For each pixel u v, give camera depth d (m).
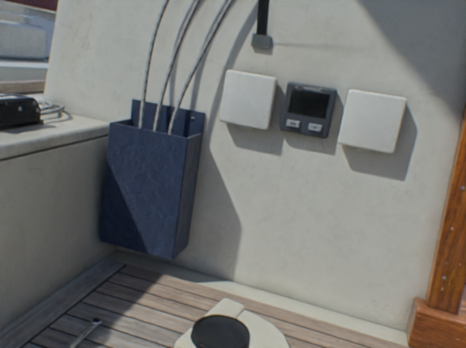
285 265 1.148
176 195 1.079
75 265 1.098
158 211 1.101
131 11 1.131
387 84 0.997
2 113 0.929
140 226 1.124
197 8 1.082
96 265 1.176
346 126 1.008
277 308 1.088
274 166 1.105
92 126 1.115
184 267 1.232
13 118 0.960
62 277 1.054
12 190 0.873
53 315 0.940
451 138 0.982
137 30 1.136
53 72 1.227
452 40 0.946
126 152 1.094
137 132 1.075
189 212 1.166
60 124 1.078
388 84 0.996
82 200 1.094
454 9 0.934
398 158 1.020
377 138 0.995
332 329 1.039
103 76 1.188
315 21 1.013
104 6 1.149
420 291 1.065
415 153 1.008
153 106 1.158
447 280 1.004
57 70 1.223
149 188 1.096
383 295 1.092
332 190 1.076
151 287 1.095
